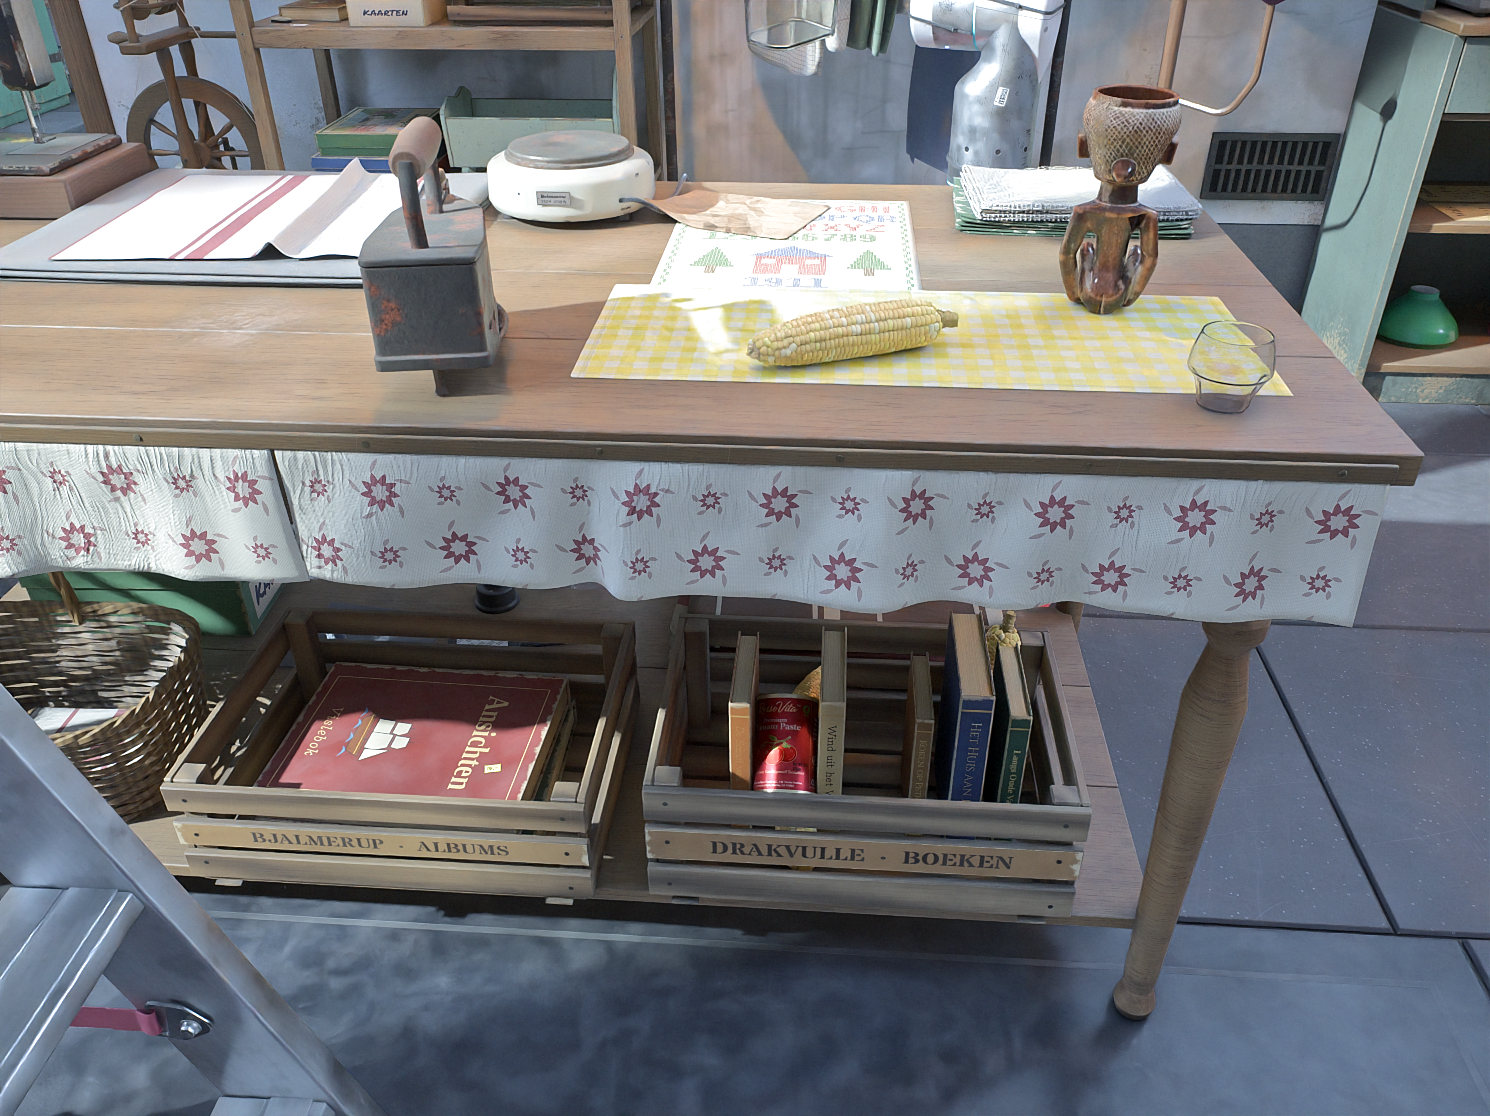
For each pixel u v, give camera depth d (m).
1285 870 1.532
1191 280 1.213
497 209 1.401
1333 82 2.751
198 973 0.871
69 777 0.795
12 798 0.782
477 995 1.374
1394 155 2.531
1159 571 0.943
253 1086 0.945
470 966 1.409
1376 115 2.623
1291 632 1.978
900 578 0.960
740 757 1.298
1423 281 2.952
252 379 1.011
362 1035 1.330
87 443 0.956
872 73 2.818
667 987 1.382
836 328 1.006
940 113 2.698
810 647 1.480
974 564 0.961
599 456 0.926
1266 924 1.462
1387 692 1.841
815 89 2.847
